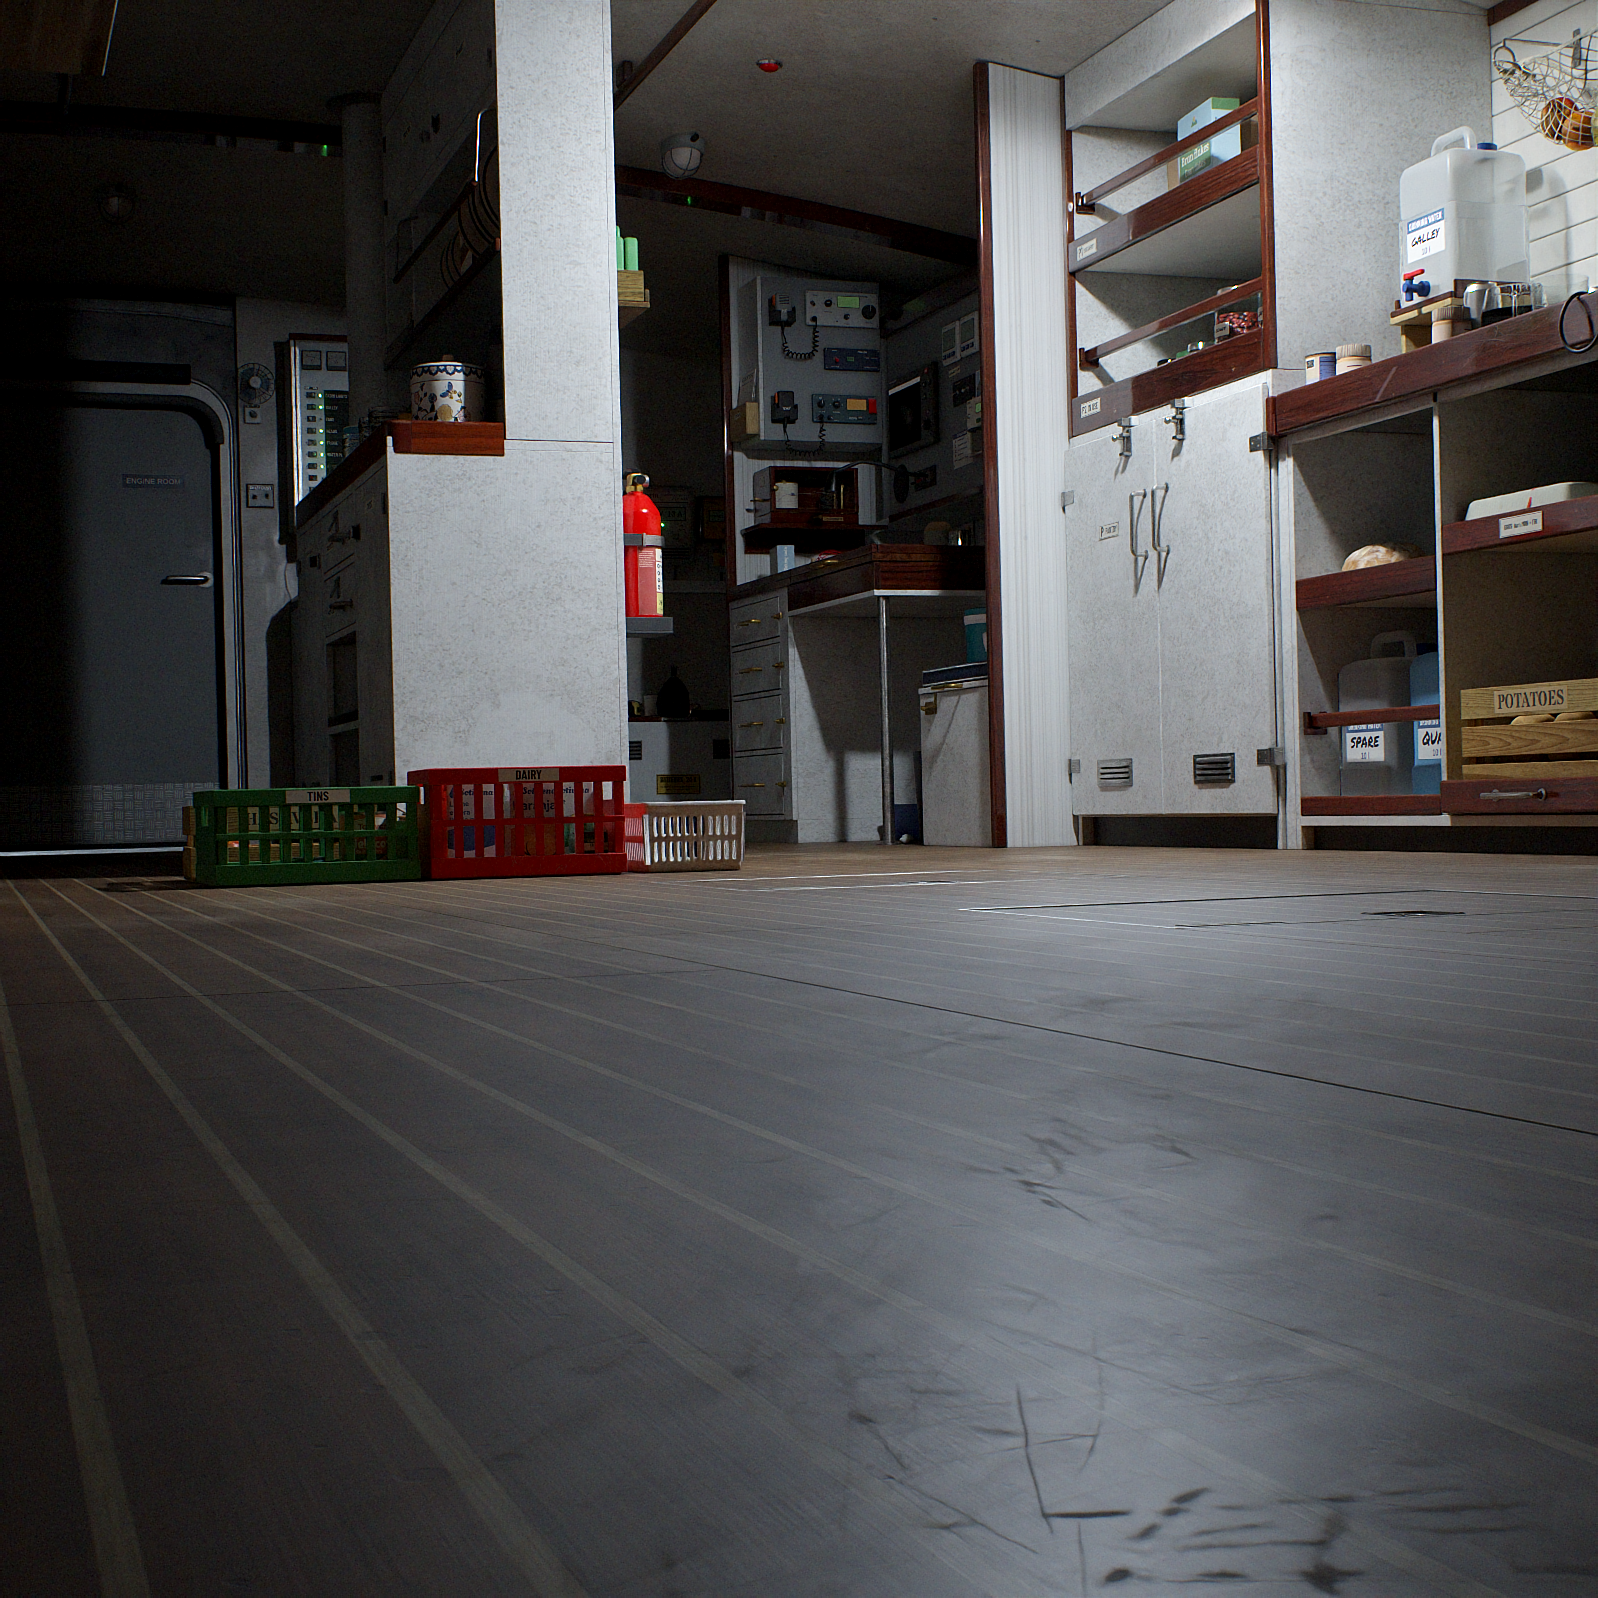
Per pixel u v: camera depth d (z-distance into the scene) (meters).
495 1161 0.837
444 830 4.236
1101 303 5.812
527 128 4.973
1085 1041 1.194
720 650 9.305
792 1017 1.367
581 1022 1.368
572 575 5.000
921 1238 0.670
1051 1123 0.899
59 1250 0.685
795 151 6.581
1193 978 1.581
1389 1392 0.487
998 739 5.743
